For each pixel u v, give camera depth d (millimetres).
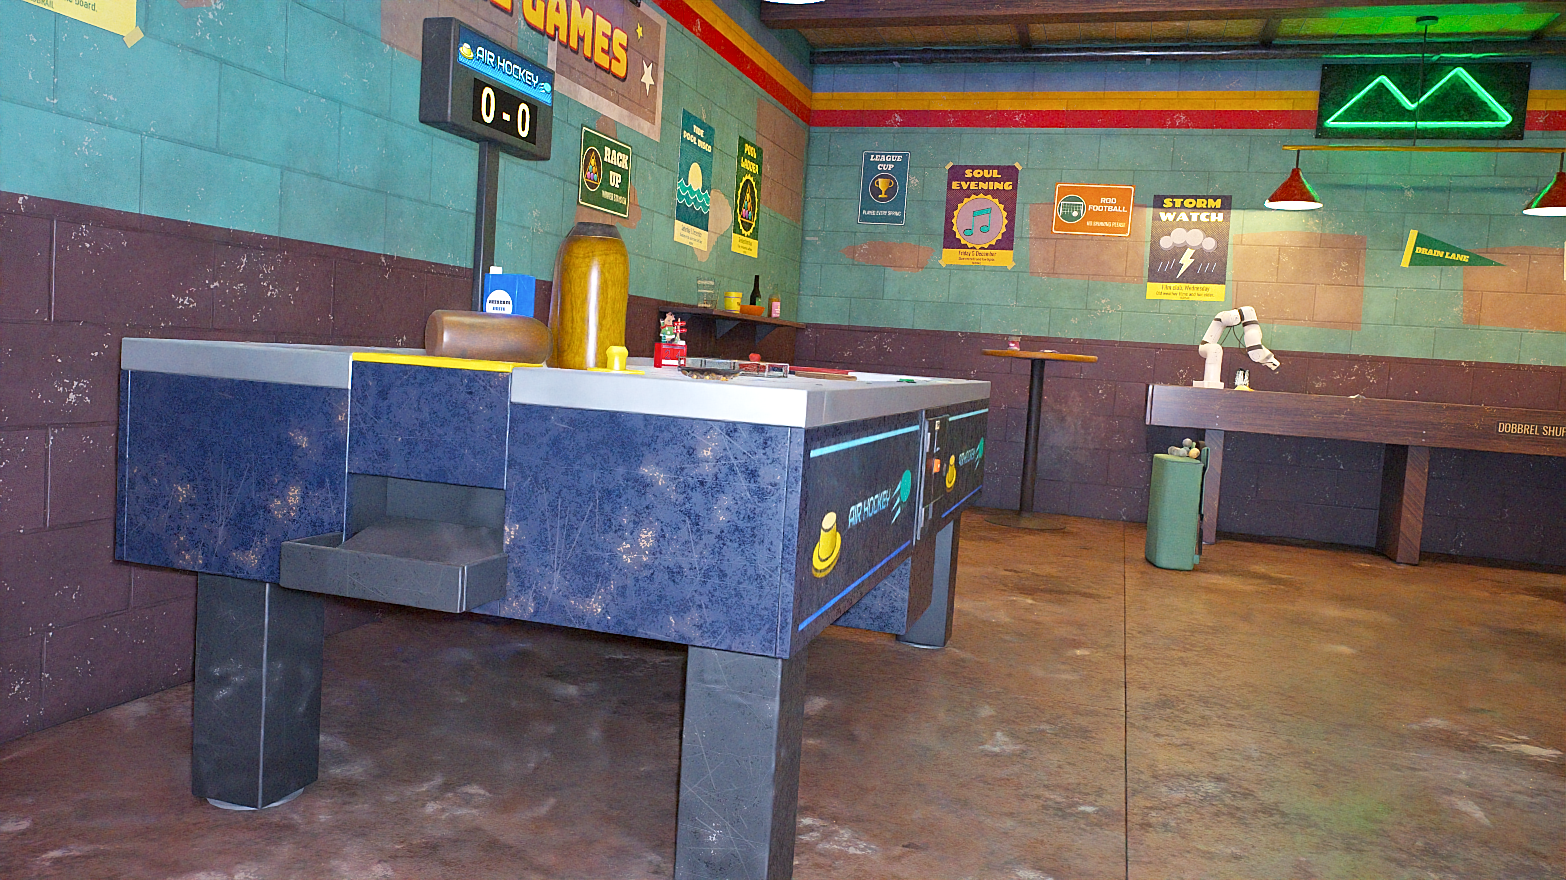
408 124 3193
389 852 1817
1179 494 4969
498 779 2144
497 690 2680
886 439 2002
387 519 1774
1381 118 6075
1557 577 5525
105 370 2309
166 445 1788
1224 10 5310
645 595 1555
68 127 2185
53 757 2108
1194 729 2736
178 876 1694
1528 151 5577
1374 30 5924
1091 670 3217
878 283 6938
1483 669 3539
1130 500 6558
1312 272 6221
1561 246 5869
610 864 1826
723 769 1667
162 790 1995
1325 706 3009
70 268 2214
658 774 2222
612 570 1568
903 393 2124
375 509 1764
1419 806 2323
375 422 1672
